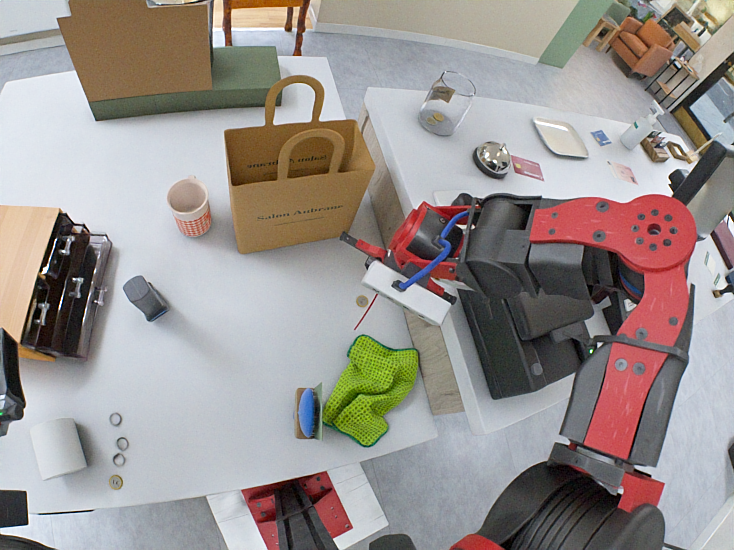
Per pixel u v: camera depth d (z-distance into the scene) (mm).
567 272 244
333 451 554
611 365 193
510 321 444
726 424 1749
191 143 744
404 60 2380
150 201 660
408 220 370
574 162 830
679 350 168
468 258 298
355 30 2354
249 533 662
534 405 511
